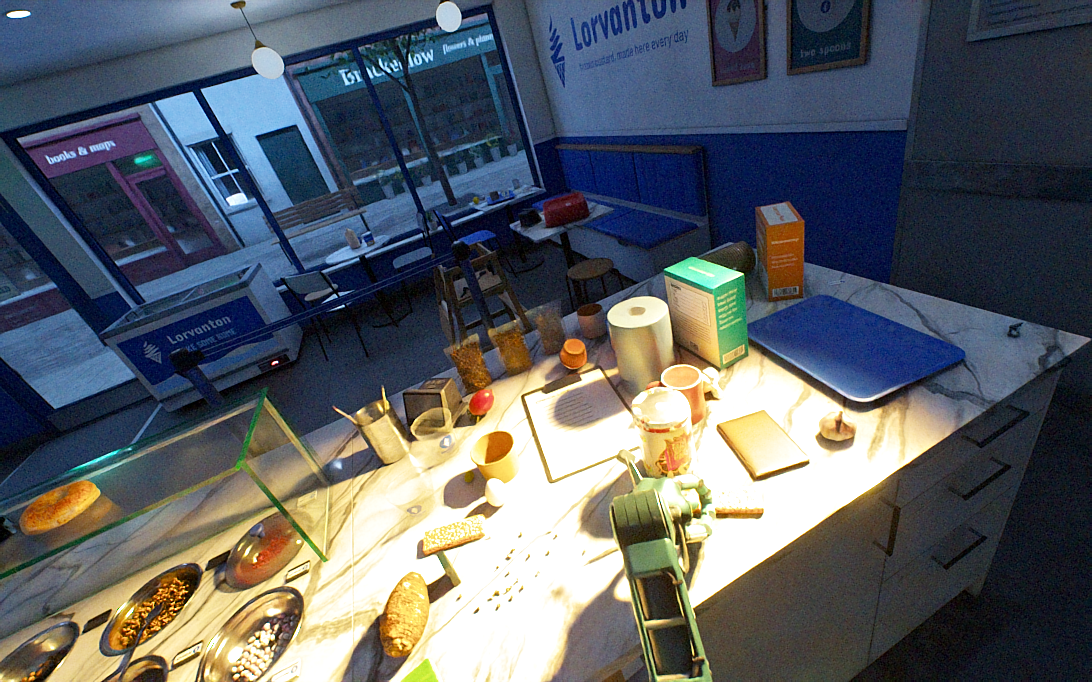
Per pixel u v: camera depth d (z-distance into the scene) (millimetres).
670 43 2779
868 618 987
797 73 2104
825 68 1978
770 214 1182
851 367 929
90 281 3780
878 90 1838
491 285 2967
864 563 863
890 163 1912
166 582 958
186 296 3748
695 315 1025
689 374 906
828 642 946
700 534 635
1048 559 1307
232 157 3922
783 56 2148
